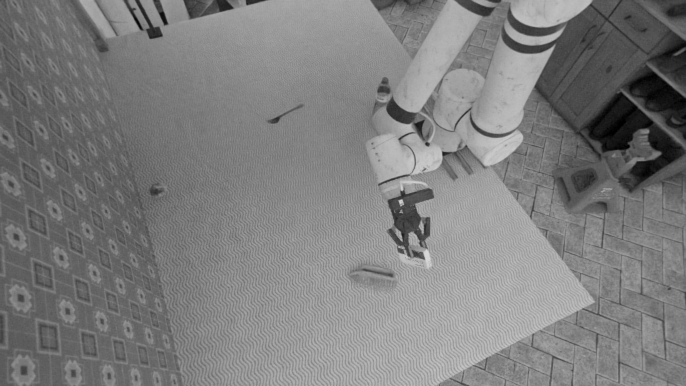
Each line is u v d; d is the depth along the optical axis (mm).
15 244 709
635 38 2164
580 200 2403
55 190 907
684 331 2153
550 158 2644
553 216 2444
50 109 1062
